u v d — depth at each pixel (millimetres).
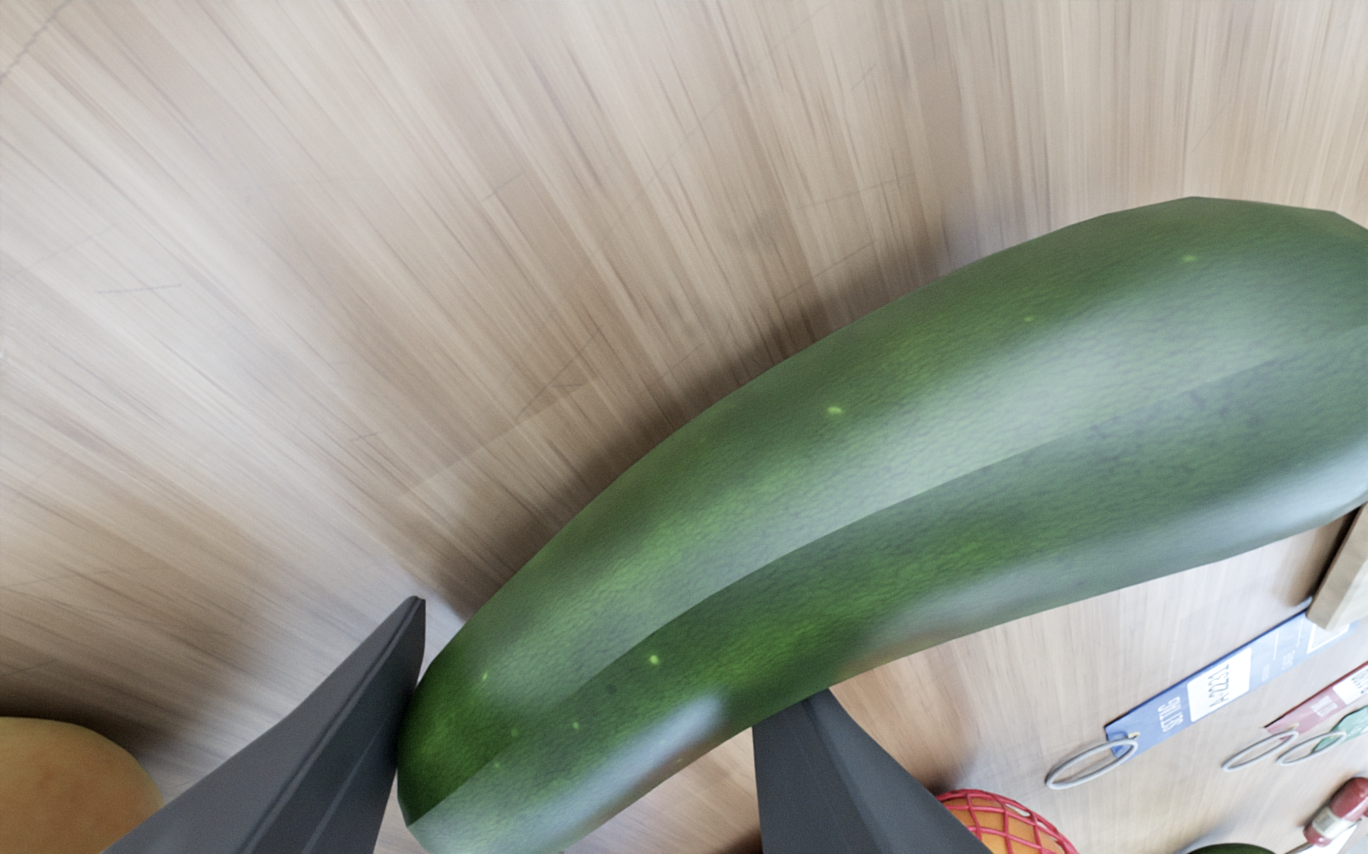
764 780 93
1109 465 53
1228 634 215
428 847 81
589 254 78
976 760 218
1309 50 89
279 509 87
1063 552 58
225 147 62
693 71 69
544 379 86
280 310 72
